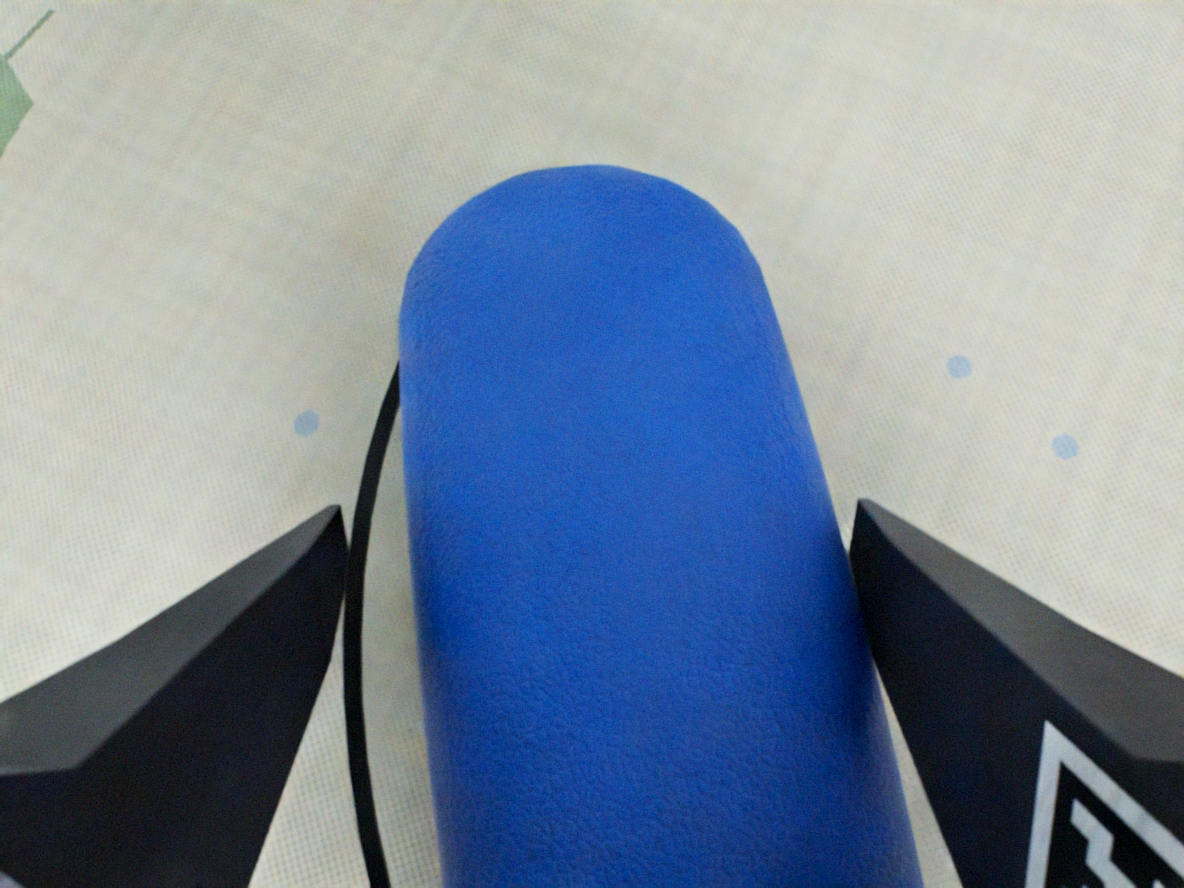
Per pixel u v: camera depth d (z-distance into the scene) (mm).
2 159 179
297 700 110
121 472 158
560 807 102
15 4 191
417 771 145
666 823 102
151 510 158
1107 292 164
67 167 179
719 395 119
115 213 176
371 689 148
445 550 114
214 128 179
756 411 120
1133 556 151
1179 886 67
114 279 172
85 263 173
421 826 143
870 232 169
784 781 104
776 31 182
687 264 126
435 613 113
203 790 90
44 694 81
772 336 129
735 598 110
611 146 174
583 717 105
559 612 108
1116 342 161
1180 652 146
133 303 170
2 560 157
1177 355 160
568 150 175
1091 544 152
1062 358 161
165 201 176
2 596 154
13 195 178
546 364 118
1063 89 176
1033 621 91
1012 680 86
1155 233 167
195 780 89
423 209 174
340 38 185
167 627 93
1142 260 166
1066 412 158
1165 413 157
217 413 162
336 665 149
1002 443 157
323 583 116
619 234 126
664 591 109
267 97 181
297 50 184
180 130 180
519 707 106
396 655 150
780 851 102
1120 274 165
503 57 182
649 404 117
